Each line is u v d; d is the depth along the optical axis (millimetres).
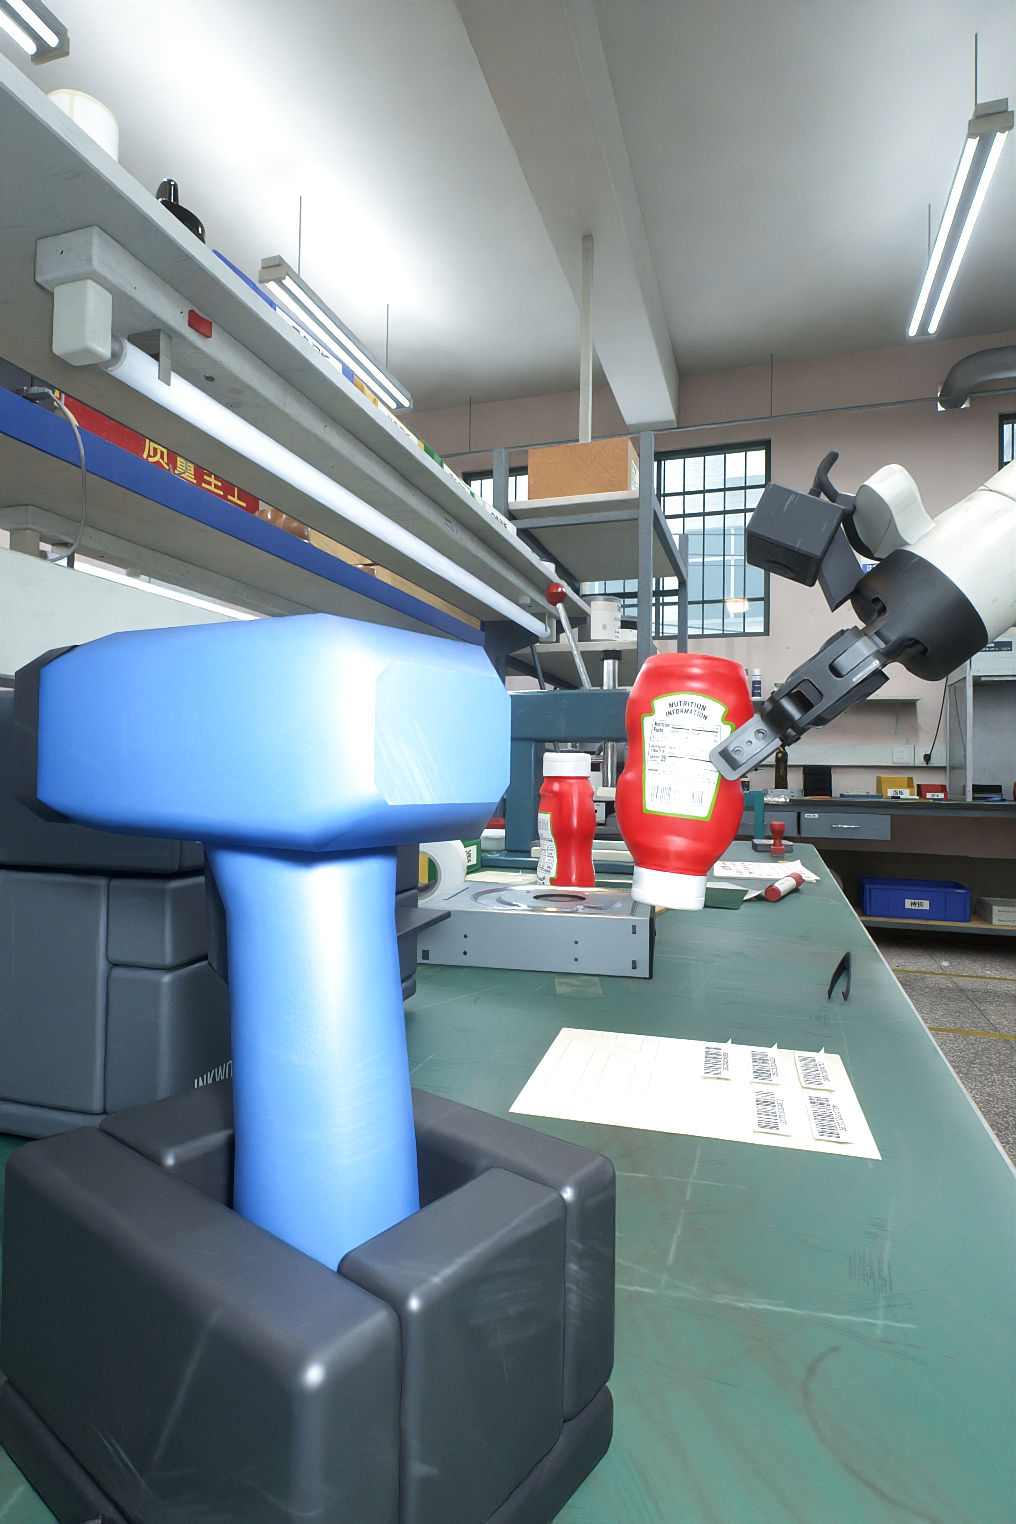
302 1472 104
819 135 3132
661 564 2506
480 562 1274
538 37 2363
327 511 1129
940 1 2587
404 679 136
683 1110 332
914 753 4529
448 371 5015
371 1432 111
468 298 4242
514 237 3755
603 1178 160
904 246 3776
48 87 2966
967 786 3961
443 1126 177
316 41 2762
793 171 3320
